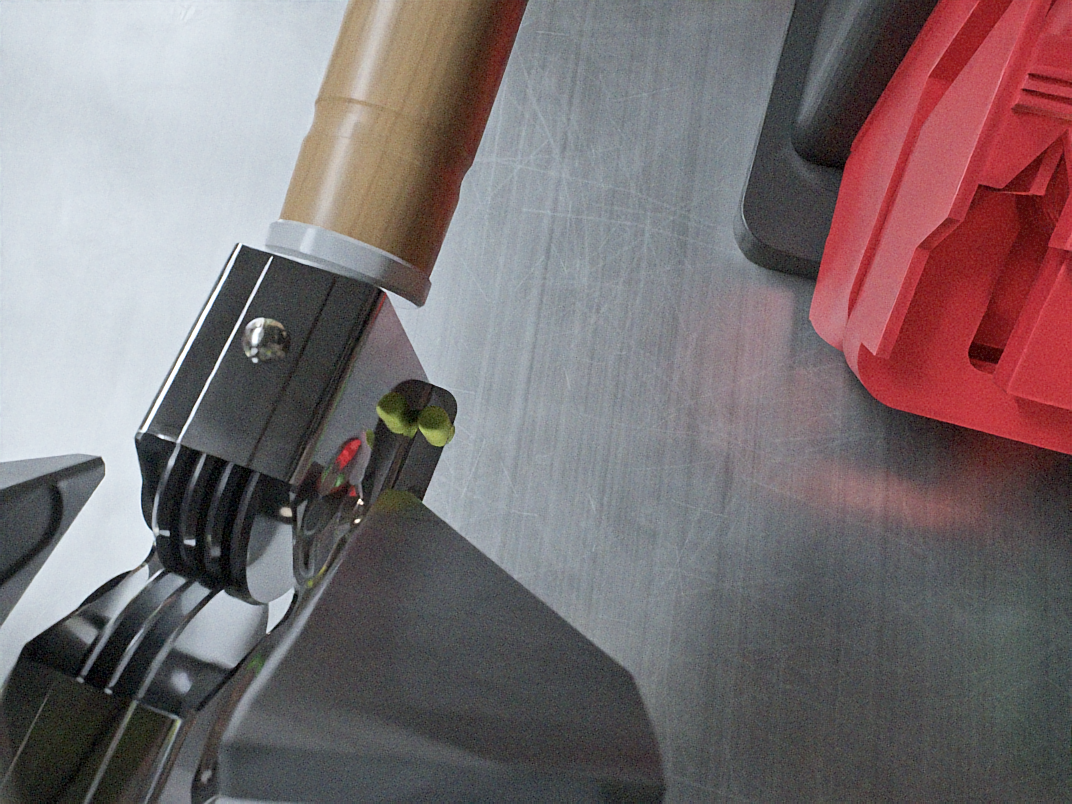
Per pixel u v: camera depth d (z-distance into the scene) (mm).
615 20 296
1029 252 179
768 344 261
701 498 250
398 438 118
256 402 88
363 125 98
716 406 257
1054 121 139
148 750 77
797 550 244
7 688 80
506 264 274
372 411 102
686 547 246
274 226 99
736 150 279
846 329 199
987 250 171
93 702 78
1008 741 227
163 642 88
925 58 188
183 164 292
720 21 293
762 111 282
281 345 89
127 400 271
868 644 236
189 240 285
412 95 98
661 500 251
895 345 180
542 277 272
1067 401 158
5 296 284
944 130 163
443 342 269
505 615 64
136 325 278
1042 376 158
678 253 271
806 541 245
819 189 258
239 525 87
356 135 97
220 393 89
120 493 263
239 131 294
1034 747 226
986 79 146
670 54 291
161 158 294
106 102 301
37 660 84
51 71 306
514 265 274
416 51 97
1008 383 160
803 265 257
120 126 298
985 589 238
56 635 86
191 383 89
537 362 265
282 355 90
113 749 77
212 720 83
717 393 258
